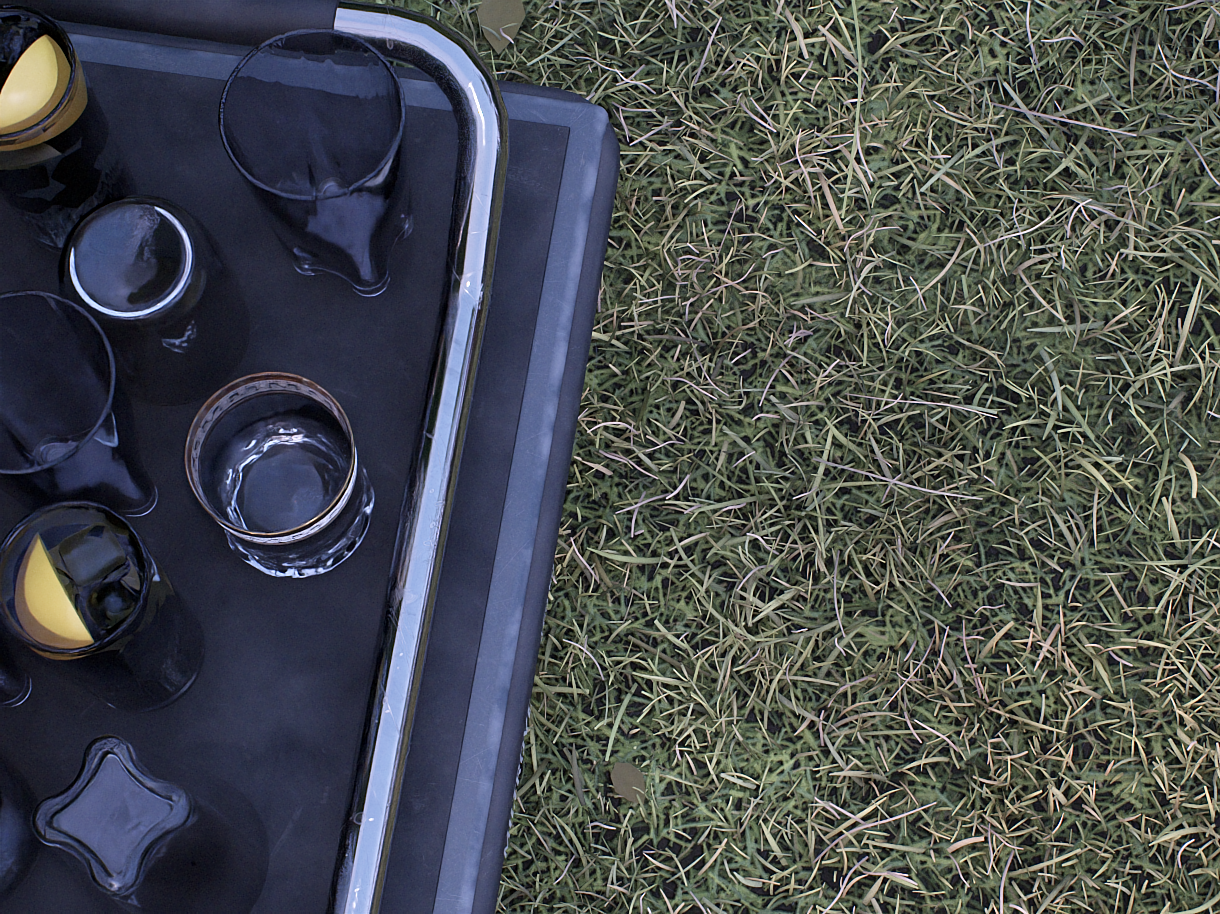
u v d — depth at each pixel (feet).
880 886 4.180
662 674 4.293
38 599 3.299
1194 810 4.207
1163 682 4.272
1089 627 4.303
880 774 4.232
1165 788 4.219
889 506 4.373
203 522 3.827
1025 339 4.458
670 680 4.268
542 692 4.288
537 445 3.864
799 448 4.407
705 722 4.253
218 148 4.009
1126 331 4.459
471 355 3.764
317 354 3.903
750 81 4.616
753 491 4.386
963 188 4.542
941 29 4.620
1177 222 4.513
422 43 3.715
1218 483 4.373
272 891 3.660
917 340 4.431
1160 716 4.255
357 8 3.728
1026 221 4.520
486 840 3.699
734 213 4.515
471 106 3.727
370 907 3.525
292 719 3.734
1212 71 4.604
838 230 4.493
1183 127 4.573
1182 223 4.518
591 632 4.317
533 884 4.193
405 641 3.626
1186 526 4.352
